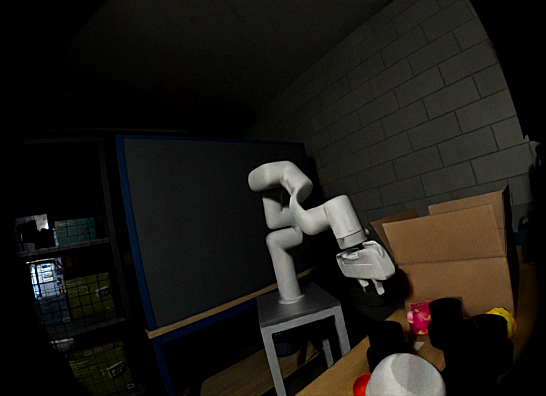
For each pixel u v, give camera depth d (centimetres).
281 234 106.7
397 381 31.2
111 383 108.8
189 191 150.9
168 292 131.0
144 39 179.3
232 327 335.0
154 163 140.7
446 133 181.9
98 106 244.4
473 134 167.5
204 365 238.1
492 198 84.4
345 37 235.6
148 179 136.9
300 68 275.0
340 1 187.5
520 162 146.7
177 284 135.0
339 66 247.3
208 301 143.8
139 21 160.5
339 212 61.6
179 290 134.9
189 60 219.6
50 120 234.3
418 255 67.8
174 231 140.3
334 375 51.7
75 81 195.5
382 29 206.5
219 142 171.6
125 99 223.0
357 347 61.2
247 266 165.1
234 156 177.0
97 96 205.9
